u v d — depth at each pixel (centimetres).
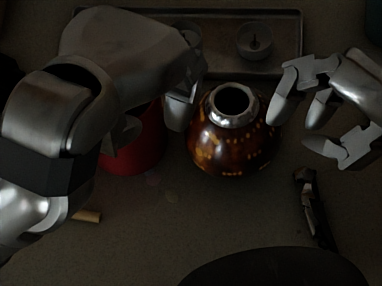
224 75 100.1
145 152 93.4
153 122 90.7
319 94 88.5
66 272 91.8
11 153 60.0
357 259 90.1
